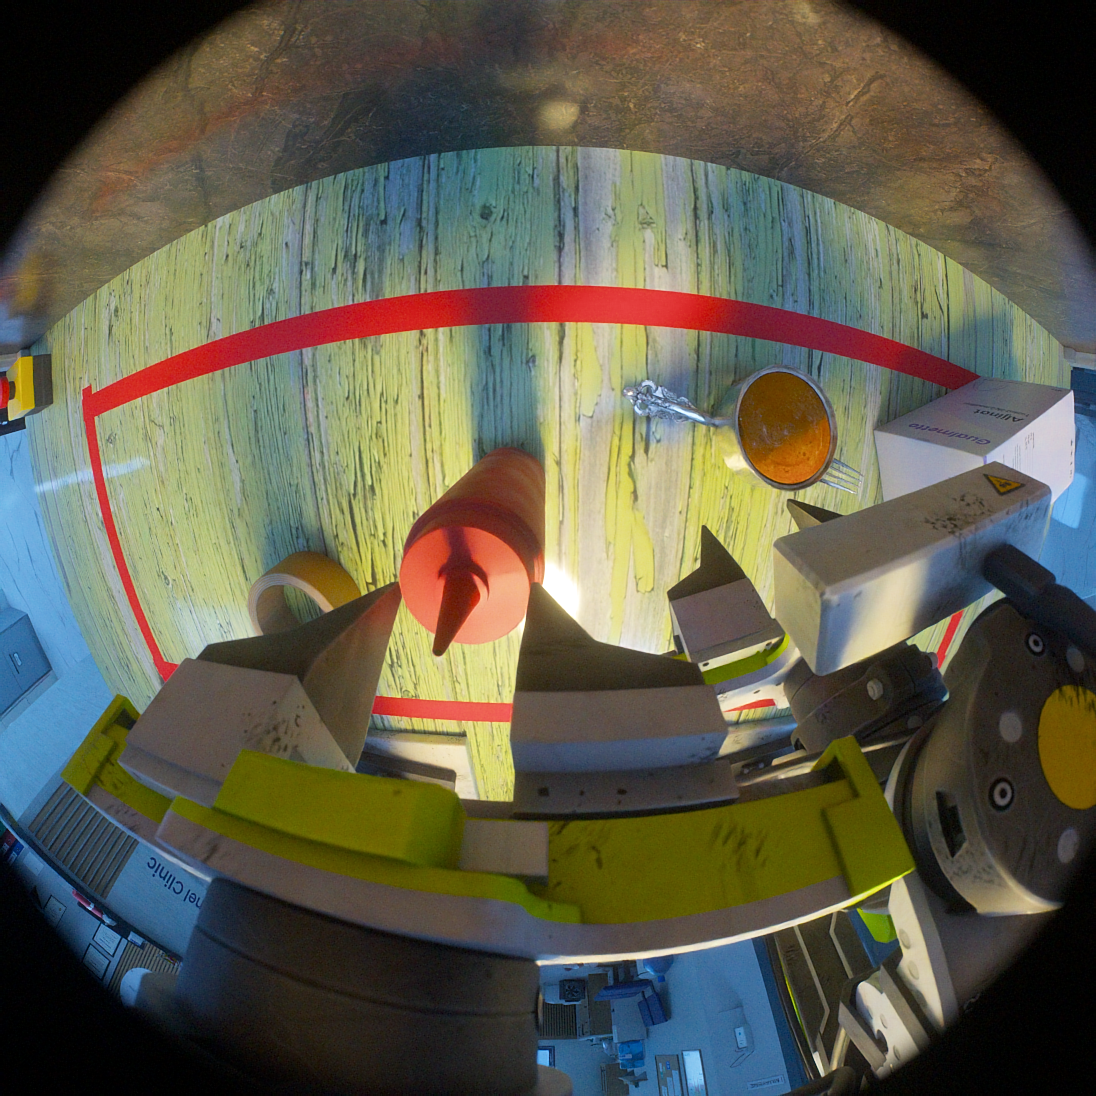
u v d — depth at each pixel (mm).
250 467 278
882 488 287
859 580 63
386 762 372
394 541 304
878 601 65
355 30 62
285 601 323
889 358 245
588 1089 2265
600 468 285
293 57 66
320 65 79
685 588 173
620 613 330
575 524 301
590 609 328
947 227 154
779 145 151
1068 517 1037
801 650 80
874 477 286
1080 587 1240
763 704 377
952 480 74
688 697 67
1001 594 342
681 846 52
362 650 102
